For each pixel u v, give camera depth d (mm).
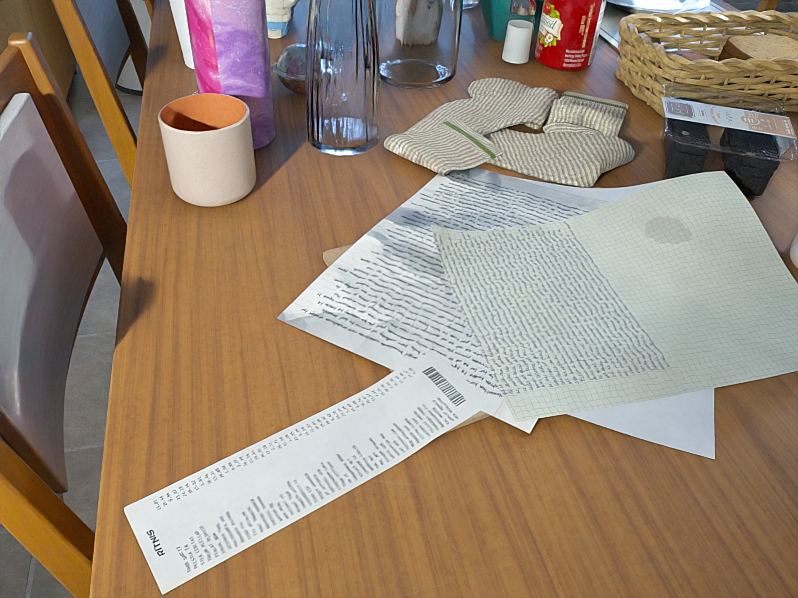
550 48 897
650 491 416
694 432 452
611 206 620
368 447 432
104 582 358
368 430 442
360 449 431
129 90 2508
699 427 455
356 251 579
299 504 399
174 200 635
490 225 616
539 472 424
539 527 395
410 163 705
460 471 422
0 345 480
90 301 1646
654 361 495
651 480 422
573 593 365
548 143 726
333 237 601
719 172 626
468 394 462
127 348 489
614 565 378
